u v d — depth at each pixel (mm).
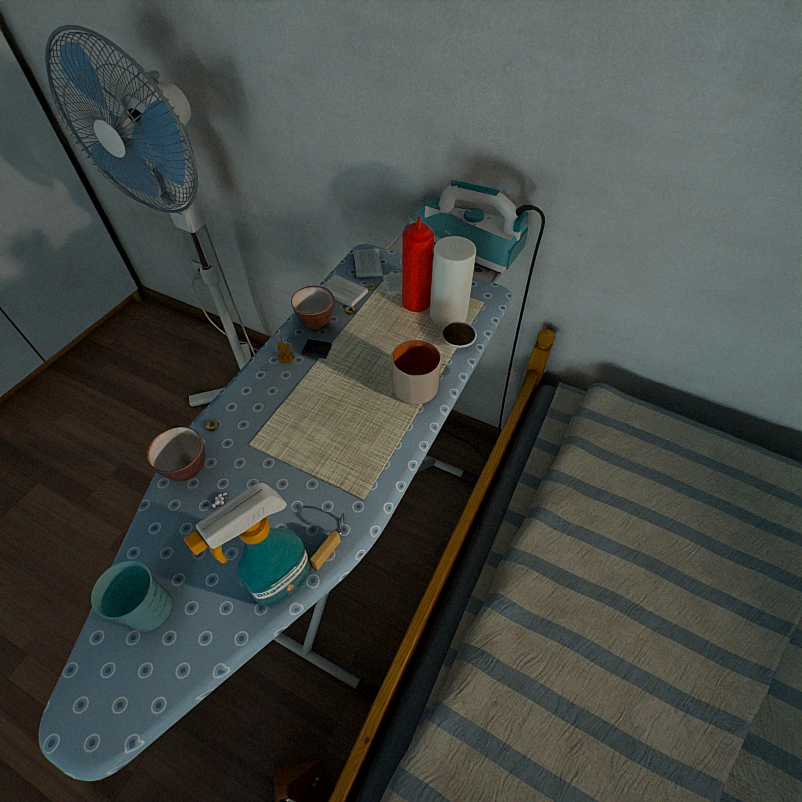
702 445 1202
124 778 1252
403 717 955
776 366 1159
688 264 1085
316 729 1312
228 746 1291
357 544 702
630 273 1160
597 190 1062
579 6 860
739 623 960
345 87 1157
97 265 2035
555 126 1011
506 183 1143
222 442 804
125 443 1845
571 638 943
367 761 980
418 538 1625
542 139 1040
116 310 2267
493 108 1041
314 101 1220
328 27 1079
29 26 1477
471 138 1106
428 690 982
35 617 1480
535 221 1176
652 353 1287
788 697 916
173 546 700
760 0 759
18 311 1825
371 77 1113
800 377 1152
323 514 729
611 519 1087
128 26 1316
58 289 1927
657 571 1019
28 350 1910
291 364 905
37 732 1310
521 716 868
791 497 1120
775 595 991
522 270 1289
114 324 2221
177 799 1227
